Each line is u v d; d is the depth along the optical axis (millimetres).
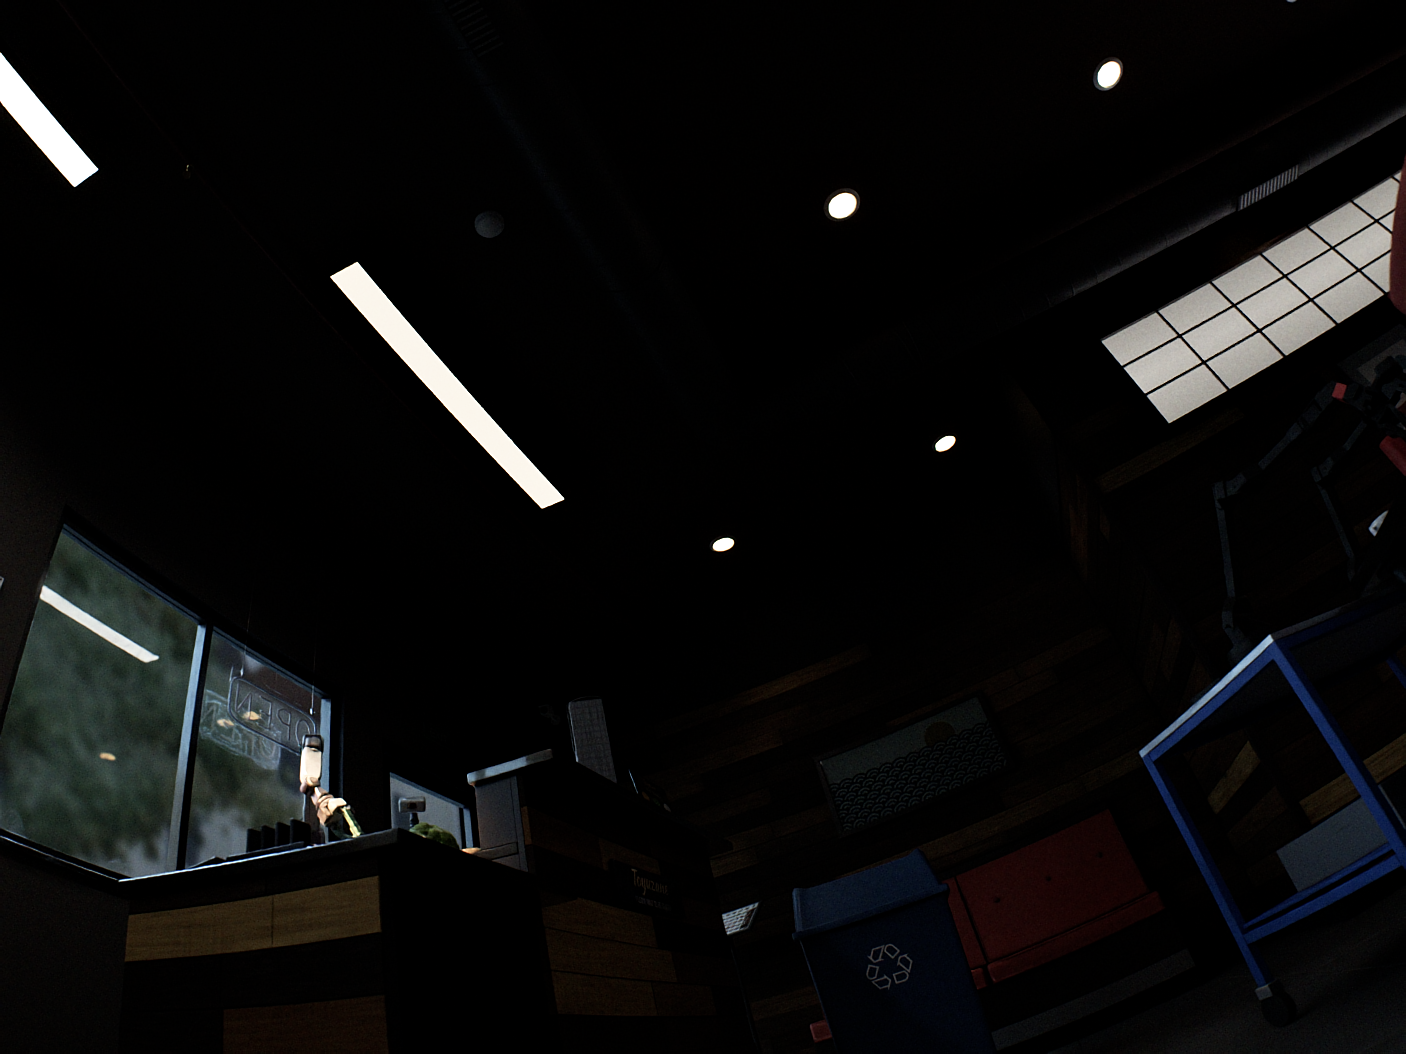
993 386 4320
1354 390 1361
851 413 4201
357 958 1023
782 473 4385
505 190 3059
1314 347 3216
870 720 4163
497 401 3680
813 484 4502
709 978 2039
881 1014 1946
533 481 3789
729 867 3858
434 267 3197
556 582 4608
